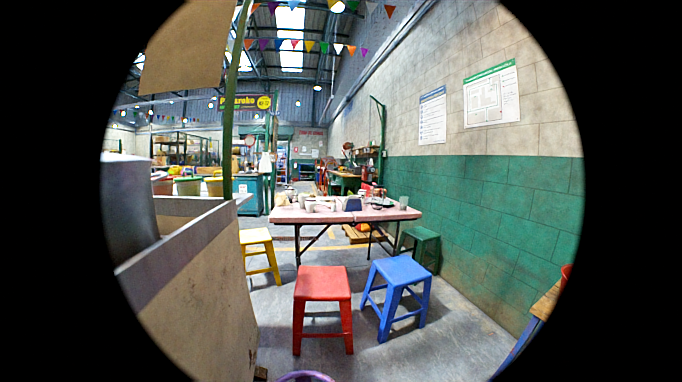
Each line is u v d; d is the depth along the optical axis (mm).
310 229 2729
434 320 990
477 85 1083
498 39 807
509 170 910
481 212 1137
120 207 162
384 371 662
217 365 263
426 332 897
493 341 709
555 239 594
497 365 551
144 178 218
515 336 678
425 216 1832
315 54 6724
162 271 187
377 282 1485
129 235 175
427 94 1715
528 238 756
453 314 1015
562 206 573
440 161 1607
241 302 506
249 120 8650
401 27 2004
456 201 1402
